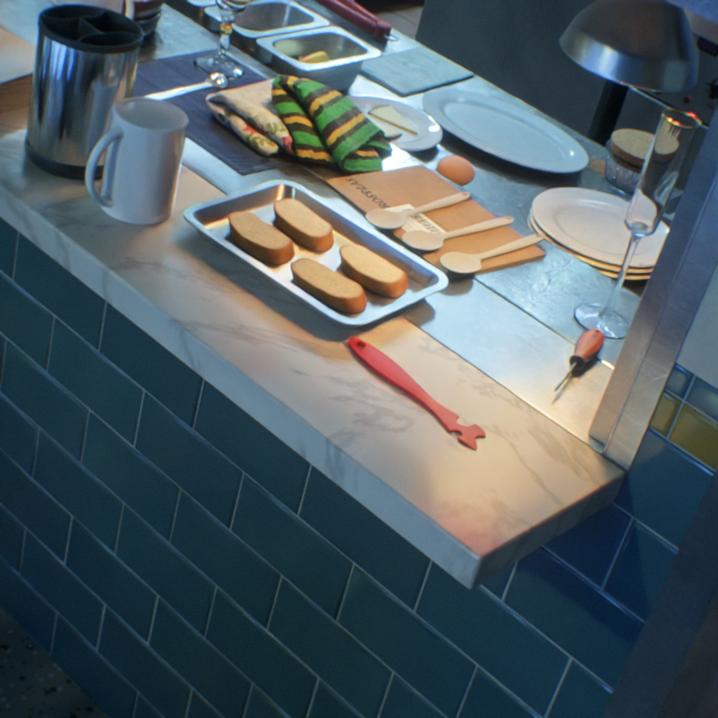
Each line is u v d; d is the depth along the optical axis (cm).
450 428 144.2
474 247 177.0
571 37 148.6
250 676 199.4
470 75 235.2
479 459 141.6
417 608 172.5
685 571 144.1
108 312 198.4
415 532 133.9
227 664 202.3
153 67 200.4
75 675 231.6
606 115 346.2
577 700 159.0
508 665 164.9
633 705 153.5
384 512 136.0
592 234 191.6
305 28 219.7
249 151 185.5
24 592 235.5
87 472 213.2
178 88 196.5
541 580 157.8
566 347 163.0
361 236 170.8
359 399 145.5
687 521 142.4
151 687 217.3
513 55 352.4
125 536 210.8
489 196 200.9
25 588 234.9
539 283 174.0
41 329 210.9
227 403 186.4
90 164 158.3
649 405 141.5
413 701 177.6
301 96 186.5
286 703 195.5
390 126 210.6
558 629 158.0
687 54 146.4
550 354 161.0
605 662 154.8
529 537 135.0
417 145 205.6
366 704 184.0
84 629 226.0
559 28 341.4
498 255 176.7
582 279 177.3
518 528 134.0
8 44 184.7
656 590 147.4
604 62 145.3
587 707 158.3
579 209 197.0
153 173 160.8
